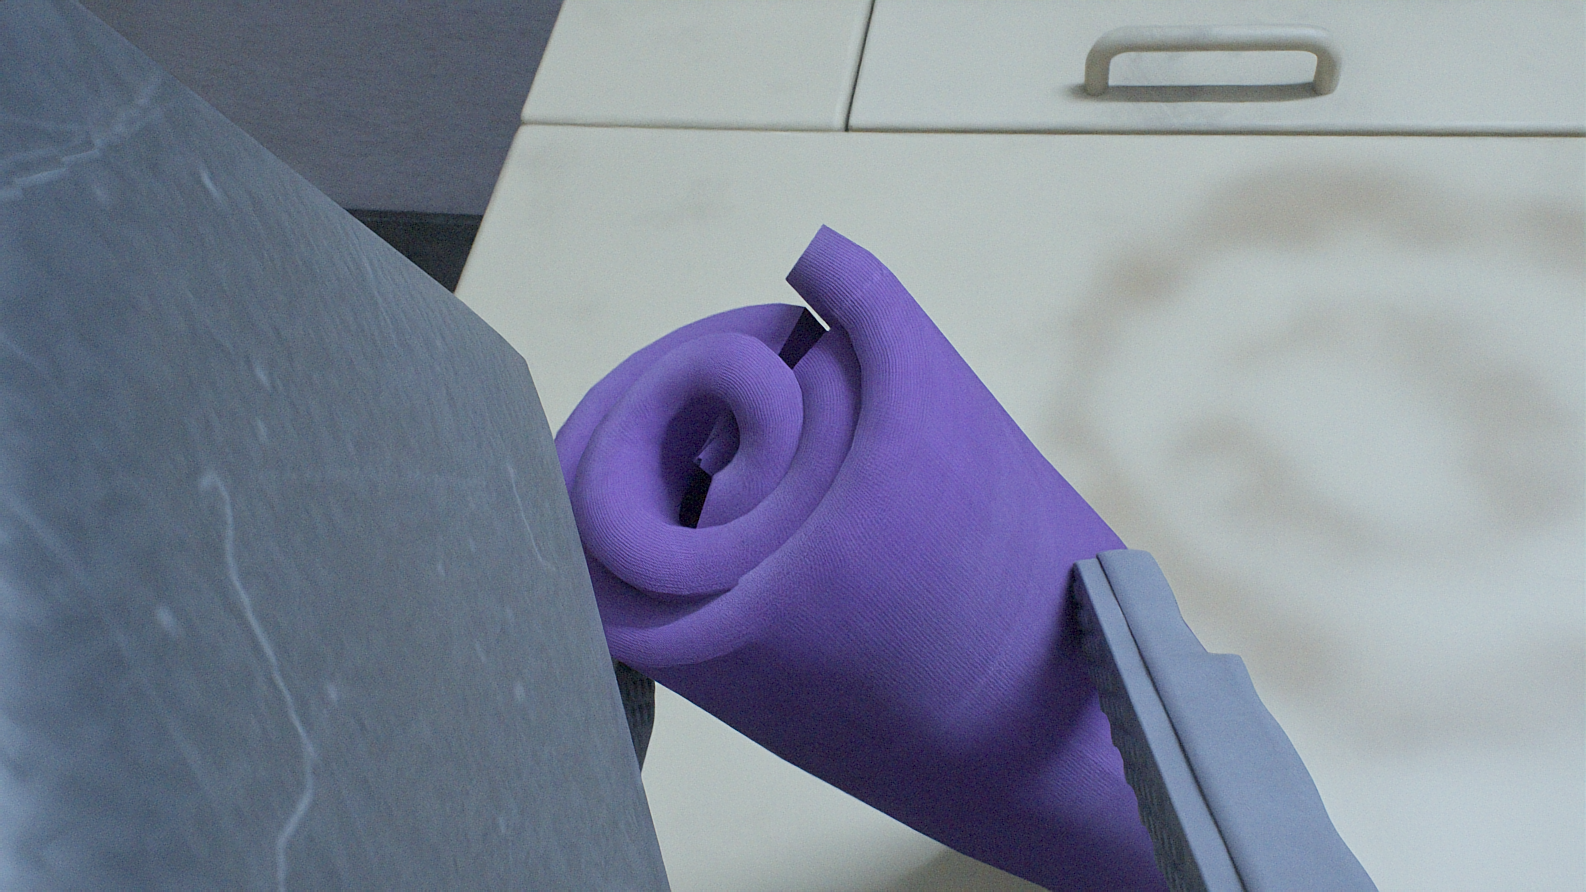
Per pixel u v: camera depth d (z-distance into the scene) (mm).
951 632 172
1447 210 458
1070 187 490
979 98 522
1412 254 451
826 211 502
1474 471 406
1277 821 131
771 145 525
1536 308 433
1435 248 451
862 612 157
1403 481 408
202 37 1063
